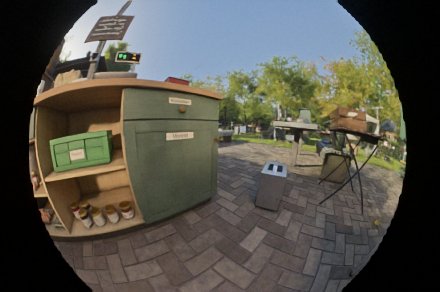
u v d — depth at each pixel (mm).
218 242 519
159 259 349
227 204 889
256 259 384
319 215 580
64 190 212
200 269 336
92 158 333
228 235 573
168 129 529
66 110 255
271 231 566
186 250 446
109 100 449
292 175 1409
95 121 543
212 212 789
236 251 451
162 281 224
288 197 919
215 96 680
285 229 560
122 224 405
